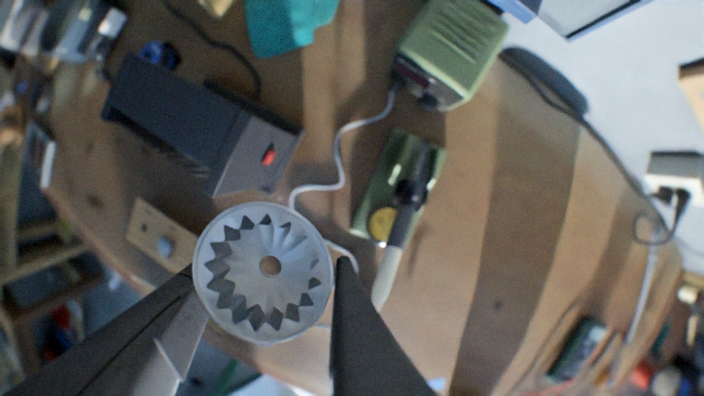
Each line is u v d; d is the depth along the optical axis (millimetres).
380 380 54
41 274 1092
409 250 403
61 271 1143
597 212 401
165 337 62
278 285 107
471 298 412
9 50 442
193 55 371
